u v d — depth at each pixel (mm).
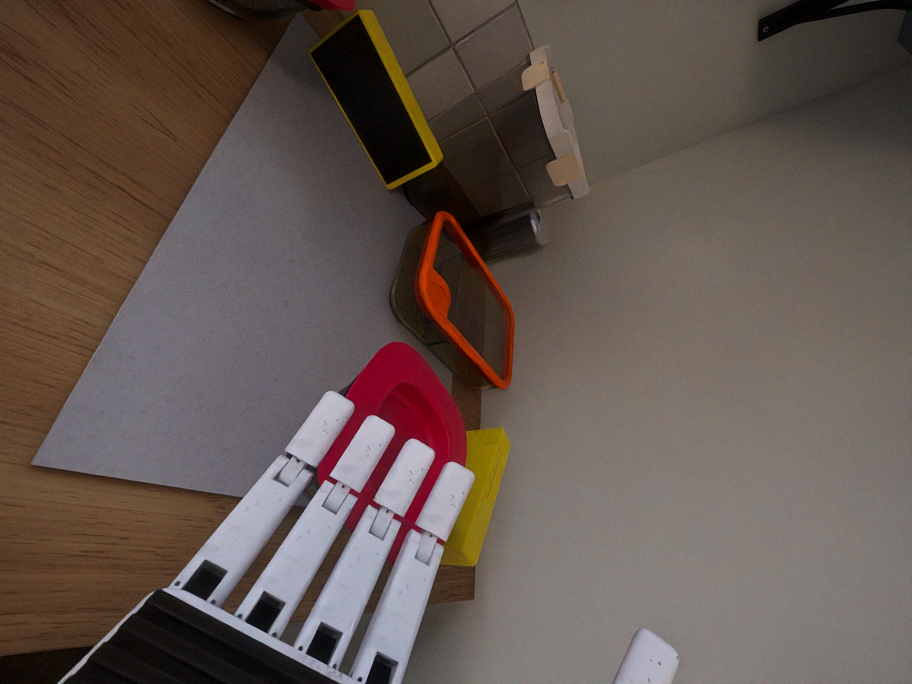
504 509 484
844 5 425
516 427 526
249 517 126
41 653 717
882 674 280
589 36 467
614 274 553
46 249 188
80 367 191
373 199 431
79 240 200
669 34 460
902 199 409
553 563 428
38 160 192
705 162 558
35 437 172
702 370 437
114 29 235
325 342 329
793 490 352
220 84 293
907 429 330
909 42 428
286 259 311
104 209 213
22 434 169
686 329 467
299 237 327
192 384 231
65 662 741
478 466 403
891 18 432
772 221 470
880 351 363
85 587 176
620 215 595
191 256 246
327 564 290
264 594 117
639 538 397
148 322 218
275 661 94
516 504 479
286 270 309
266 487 134
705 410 418
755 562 343
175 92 261
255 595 113
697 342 453
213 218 264
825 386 373
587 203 641
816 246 432
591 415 480
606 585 393
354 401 222
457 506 155
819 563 323
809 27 445
